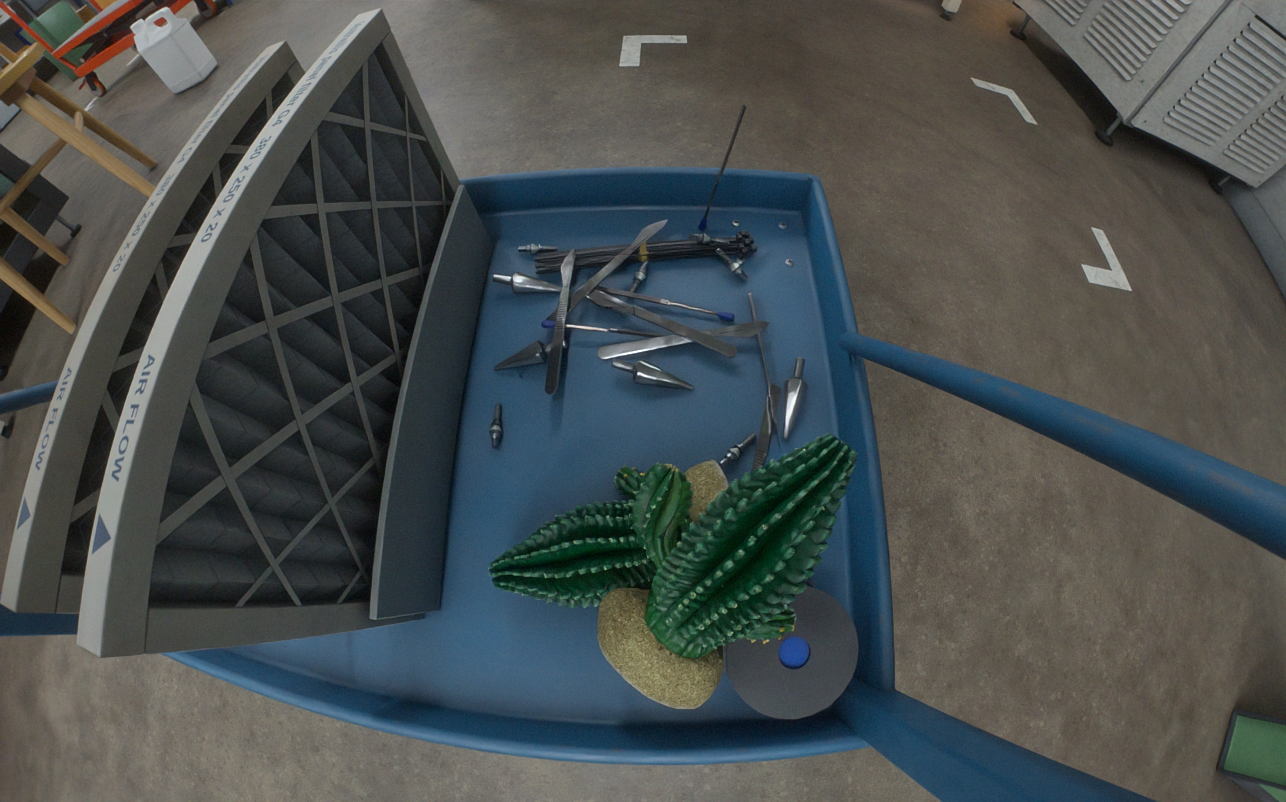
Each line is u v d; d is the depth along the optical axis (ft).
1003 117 2.457
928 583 1.414
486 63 2.548
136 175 1.853
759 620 0.700
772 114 2.282
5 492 1.400
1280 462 1.514
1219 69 1.433
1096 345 1.775
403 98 0.846
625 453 1.162
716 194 1.402
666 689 0.702
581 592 0.872
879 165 2.148
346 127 0.702
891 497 1.528
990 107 2.492
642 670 0.710
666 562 0.788
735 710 0.938
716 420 1.194
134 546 0.310
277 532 0.576
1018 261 1.944
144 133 2.833
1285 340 1.878
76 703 1.041
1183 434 1.598
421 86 2.482
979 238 1.985
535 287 1.304
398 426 0.883
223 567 0.464
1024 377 1.703
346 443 0.789
